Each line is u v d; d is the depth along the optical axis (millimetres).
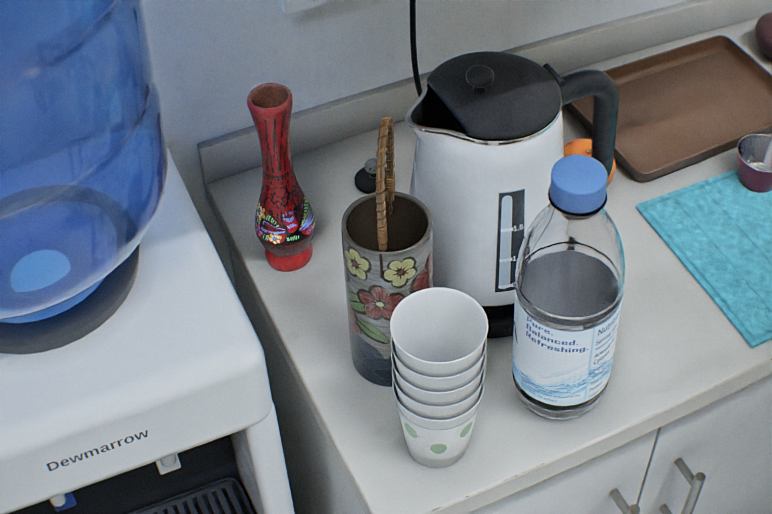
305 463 1276
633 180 1185
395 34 1182
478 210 954
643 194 1170
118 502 1098
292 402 1212
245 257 1117
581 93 975
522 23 1250
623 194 1171
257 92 983
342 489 1101
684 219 1139
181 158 1168
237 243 1130
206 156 1165
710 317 1053
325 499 1228
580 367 906
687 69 1315
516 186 939
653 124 1243
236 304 908
